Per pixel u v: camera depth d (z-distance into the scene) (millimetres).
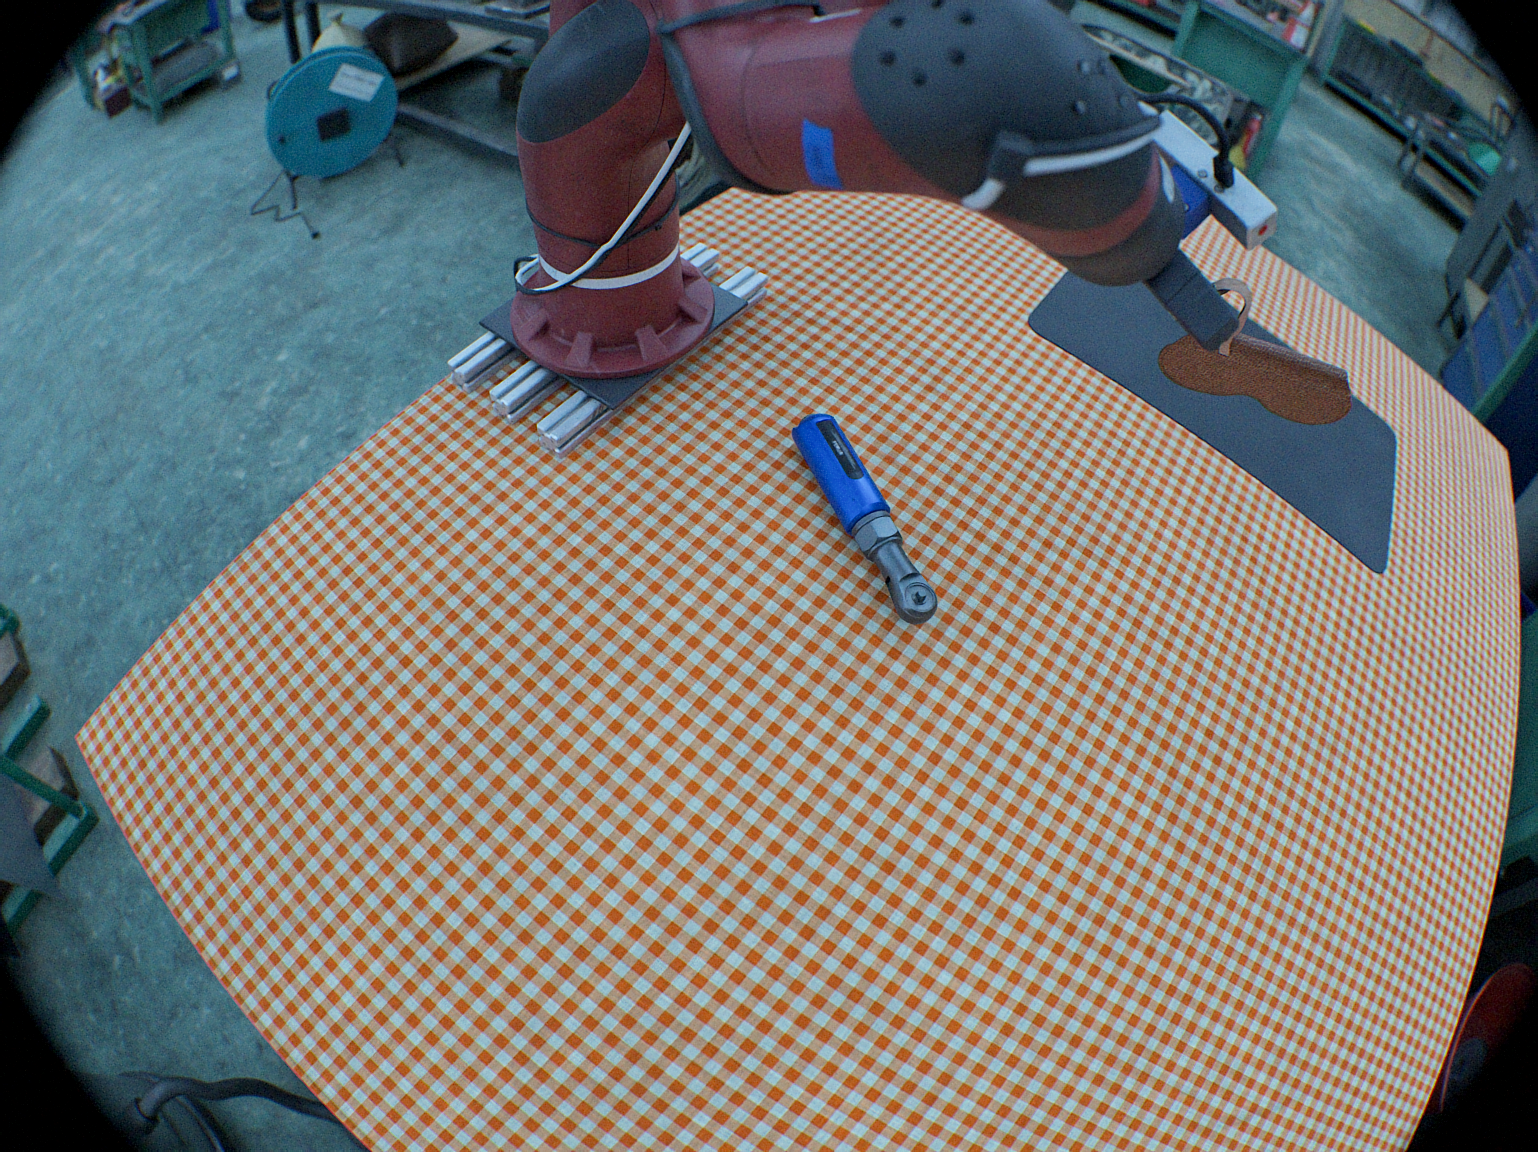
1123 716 641
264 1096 799
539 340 749
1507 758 635
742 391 795
